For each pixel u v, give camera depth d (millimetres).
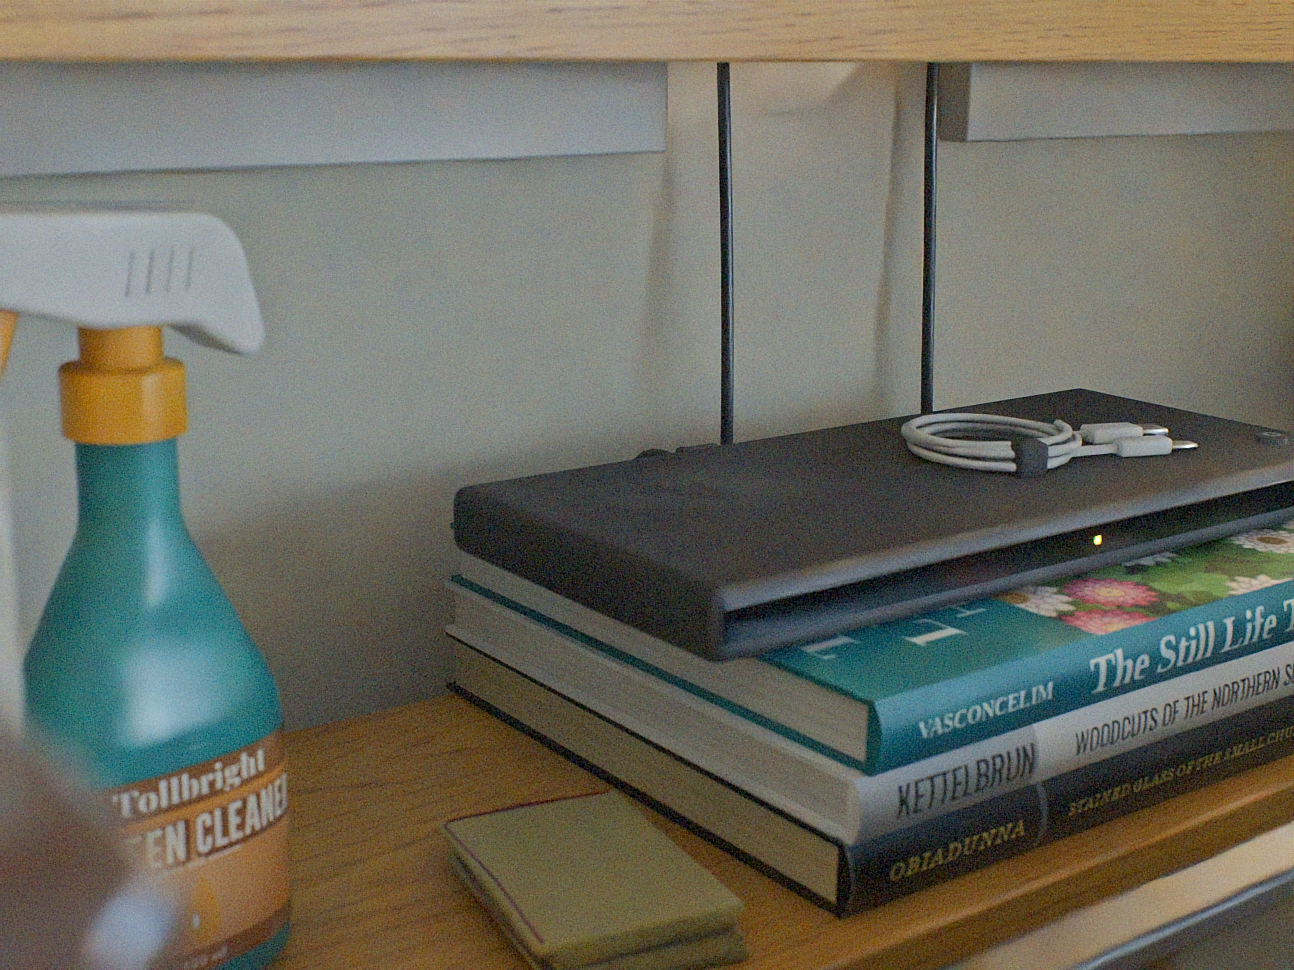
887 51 623
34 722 475
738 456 728
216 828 501
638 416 846
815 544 606
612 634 660
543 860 567
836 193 892
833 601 585
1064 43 676
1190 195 1061
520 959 539
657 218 828
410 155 723
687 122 827
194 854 497
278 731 519
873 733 551
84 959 81
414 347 765
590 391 826
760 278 873
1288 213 1123
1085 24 681
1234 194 1086
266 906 522
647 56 563
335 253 733
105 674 477
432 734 708
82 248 455
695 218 842
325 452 750
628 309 829
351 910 567
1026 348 1001
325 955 540
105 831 85
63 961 80
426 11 513
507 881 554
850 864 559
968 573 622
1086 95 958
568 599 680
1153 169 1035
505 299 787
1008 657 590
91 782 94
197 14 473
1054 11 669
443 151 731
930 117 893
